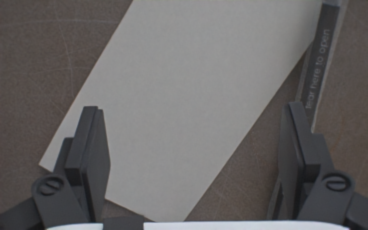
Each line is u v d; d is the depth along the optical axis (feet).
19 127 0.837
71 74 0.814
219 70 0.834
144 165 0.885
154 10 0.784
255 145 0.902
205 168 0.901
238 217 0.956
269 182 0.935
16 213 0.541
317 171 0.555
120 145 0.865
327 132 0.910
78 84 0.821
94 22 0.787
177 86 0.836
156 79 0.827
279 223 0.462
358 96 0.890
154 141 0.869
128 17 0.785
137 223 0.464
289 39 0.828
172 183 0.904
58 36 0.788
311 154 0.562
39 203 0.526
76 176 0.565
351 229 0.521
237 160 0.909
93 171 0.601
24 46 0.787
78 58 0.805
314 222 0.462
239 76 0.842
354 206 0.531
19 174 0.869
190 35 0.806
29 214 0.539
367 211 0.524
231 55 0.826
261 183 0.933
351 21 0.835
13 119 0.830
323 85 0.873
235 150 0.901
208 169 0.903
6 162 0.858
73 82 0.819
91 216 0.605
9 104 0.820
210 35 0.809
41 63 0.801
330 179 0.542
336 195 0.520
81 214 0.511
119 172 0.884
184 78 0.832
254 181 0.930
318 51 0.807
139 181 0.895
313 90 0.832
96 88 0.822
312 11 0.815
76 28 0.787
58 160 0.612
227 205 0.943
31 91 0.816
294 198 0.582
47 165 0.864
